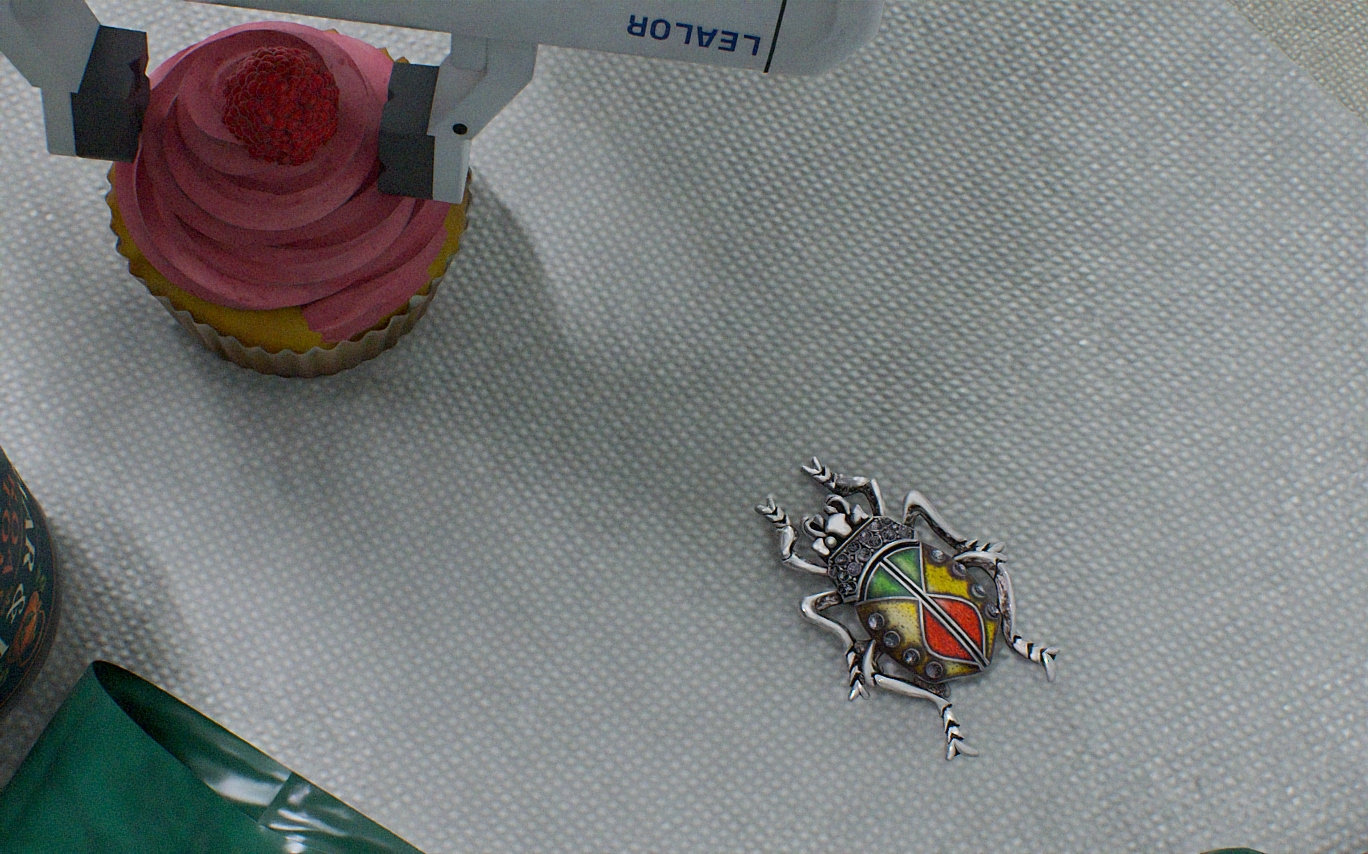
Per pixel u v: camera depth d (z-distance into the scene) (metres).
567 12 0.431
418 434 0.520
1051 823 0.497
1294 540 0.516
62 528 0.512
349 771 0.498
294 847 0.406
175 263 0.484
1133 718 0.504
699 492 0.517
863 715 0.503
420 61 0.547
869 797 0.498
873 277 0.533
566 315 0.529
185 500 0.515
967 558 0.508
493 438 0.520
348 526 0.514
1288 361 0.528
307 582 0.510
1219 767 0.501
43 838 0.447
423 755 0.499
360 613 0.508
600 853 0.493
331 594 0.509
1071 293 0.532
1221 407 0.525
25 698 0.501
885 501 0.517
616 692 0.504
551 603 0.509
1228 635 0.509
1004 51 0.550
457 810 0.496
